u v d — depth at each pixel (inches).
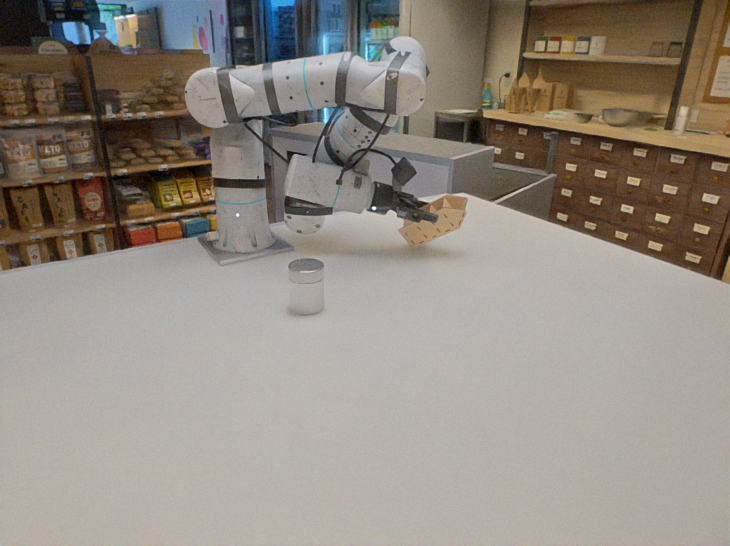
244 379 31.39
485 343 35.62
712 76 106.63
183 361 33.04
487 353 34.46
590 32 126.69
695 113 110.51
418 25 135.80
